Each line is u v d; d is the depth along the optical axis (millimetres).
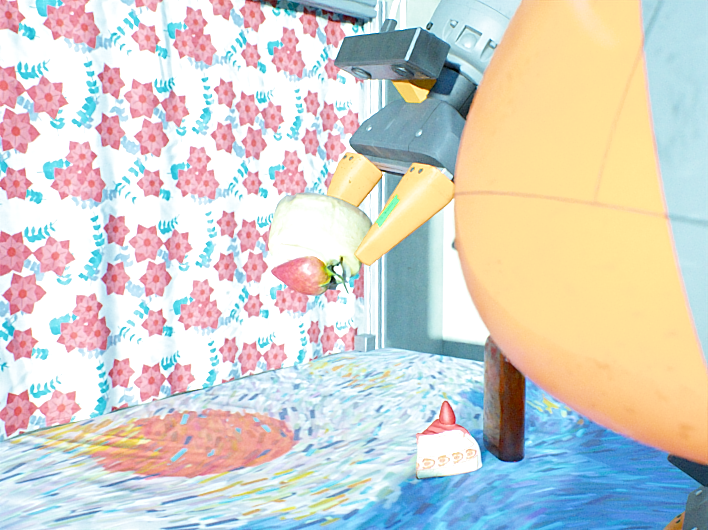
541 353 236
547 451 1214
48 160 1310
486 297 248
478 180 249
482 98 264
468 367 1757
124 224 1432
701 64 189
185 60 1508
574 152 213
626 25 211
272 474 1120
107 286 1406
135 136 1435
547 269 221
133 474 1123
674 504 1018
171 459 1182
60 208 1330
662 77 196
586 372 225
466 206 255
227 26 1574
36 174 1296
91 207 1365
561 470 1135
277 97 1699
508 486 1076
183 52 1504
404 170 638
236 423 1356
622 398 223
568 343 223
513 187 232
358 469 1139
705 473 546
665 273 194
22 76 1266
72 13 1321
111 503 1023
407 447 1232
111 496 1046
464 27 619
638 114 199
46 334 1330
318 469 1139
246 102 1630
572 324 219
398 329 2393
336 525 955
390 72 615
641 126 198
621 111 203
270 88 1682
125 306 1445
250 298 1681
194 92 1528
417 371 1721
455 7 628
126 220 1434
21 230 1283
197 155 1543
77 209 1348
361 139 676
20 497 1045
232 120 1600
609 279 206
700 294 189
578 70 219
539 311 228
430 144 585
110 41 1385
